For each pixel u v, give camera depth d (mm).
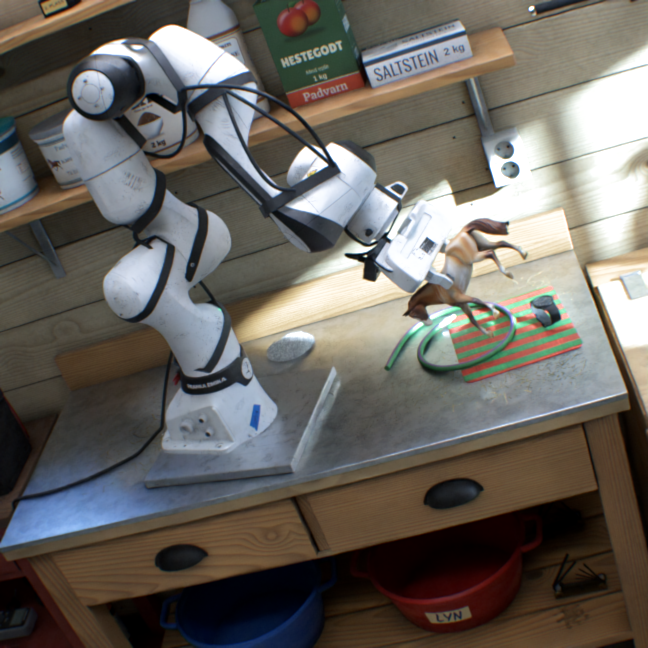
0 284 2177
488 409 1672
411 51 1725
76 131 1596
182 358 1756
